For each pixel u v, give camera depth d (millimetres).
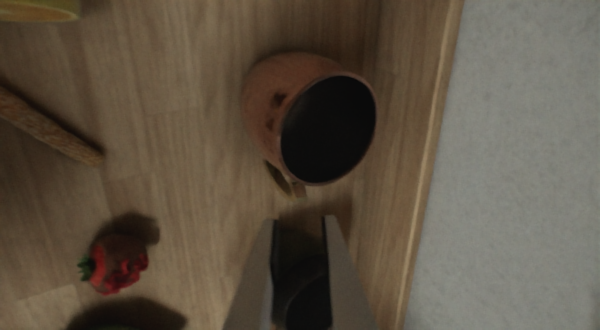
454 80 340
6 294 320
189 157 347
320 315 395
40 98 274
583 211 270
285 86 269
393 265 451
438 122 355
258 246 185
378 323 509
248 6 316
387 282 469
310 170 330
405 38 354
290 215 434
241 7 314
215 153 357
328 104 359
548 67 269
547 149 282
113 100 298
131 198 337
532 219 305
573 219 277
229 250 413
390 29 368
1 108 253
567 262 288
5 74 259
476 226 355
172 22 294
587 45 245
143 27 287
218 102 338
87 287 352
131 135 315
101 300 365
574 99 259
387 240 450
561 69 262
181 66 311
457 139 351
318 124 365
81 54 275
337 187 450
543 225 298
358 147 321
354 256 519
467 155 346
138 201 341
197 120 336
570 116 264
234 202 390
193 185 360
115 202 332
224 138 355
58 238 322
